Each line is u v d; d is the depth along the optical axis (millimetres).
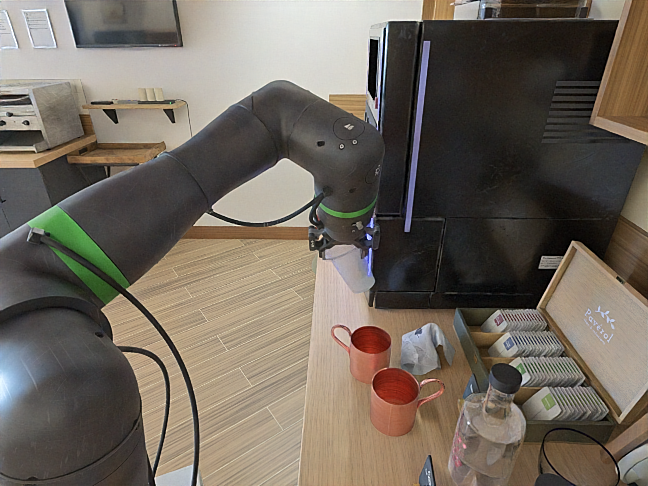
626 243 891
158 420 1787
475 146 814
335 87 2771
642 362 653
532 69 742
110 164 2636
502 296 990
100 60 2736
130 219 432
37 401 254
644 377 645
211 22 2604
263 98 553
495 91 762
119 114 2909
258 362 2101
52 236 397
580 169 829
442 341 834
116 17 2553
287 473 1568
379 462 667
